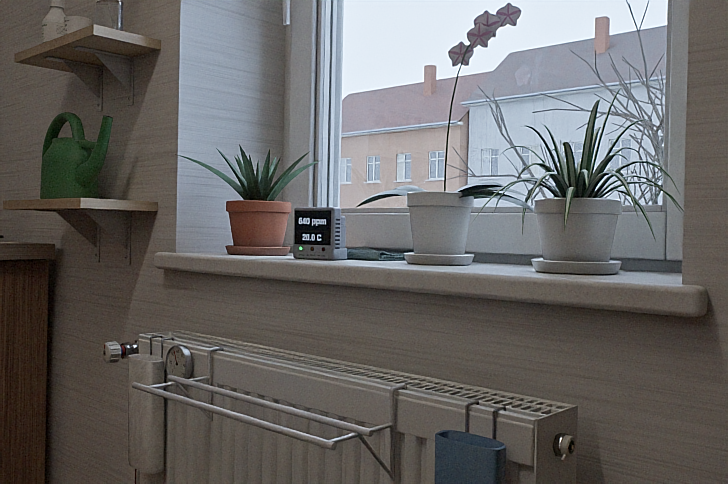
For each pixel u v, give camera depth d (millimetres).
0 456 1741
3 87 2087
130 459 1252
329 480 970
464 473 774
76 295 1770
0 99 2102
